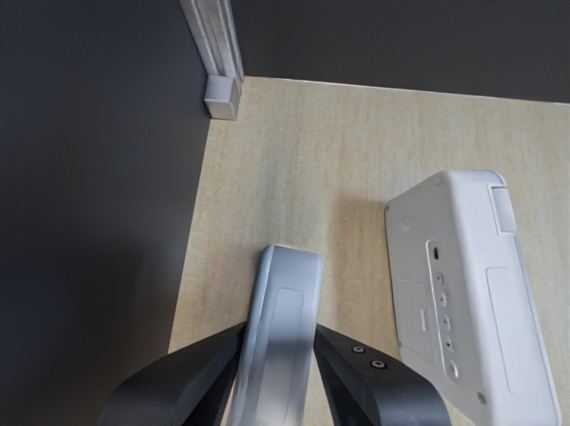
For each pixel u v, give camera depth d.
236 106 0.214
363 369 0.068
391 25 0.173
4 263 0.066
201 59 0.187
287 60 0.210
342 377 0.078
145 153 0.126
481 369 0.102
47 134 0.075
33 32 0.068
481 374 0.102
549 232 0.202
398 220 0.174
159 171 0.141
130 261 0.121
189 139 0.178
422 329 0.145
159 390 0.057
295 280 0.106
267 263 0.107
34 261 0.074
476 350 0.105
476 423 0.105
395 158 0.215
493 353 0.101
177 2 0.145
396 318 0.177
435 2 0.156
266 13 0.172
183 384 0.059
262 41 0.194
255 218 0.199
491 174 0.123
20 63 0.066
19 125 0.067
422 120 0.225
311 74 0.223
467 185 0.119
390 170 0.212
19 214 0.069
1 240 0.065
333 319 0.181
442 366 0.127
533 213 0.206
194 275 0.187
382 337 0.179
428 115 0.227
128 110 0.110
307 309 0.103
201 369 0.068
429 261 0.139
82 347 0.095
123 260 0.116
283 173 0.209
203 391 0.069
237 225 0.197
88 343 0.098
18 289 0.070
